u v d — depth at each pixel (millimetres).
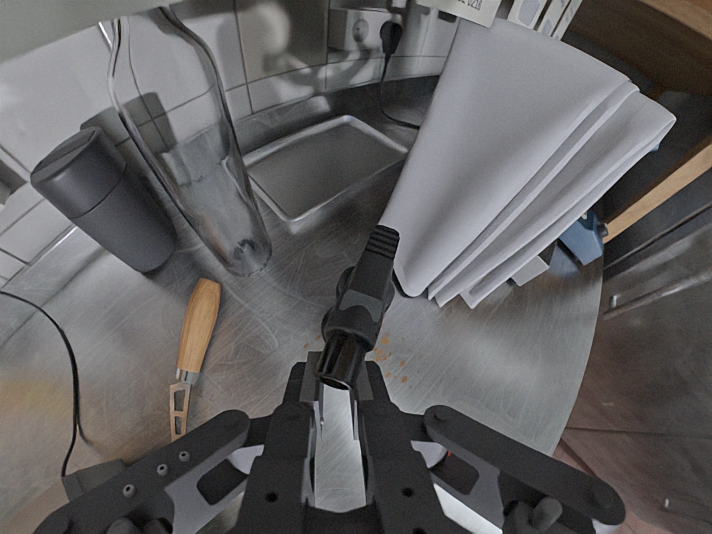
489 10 65
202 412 165
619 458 459
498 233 135
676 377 242
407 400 193
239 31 186
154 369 174
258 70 247
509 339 230
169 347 188
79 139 100
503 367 214
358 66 355
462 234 148
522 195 108
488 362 216
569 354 224
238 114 281
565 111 65
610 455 498
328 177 317
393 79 422
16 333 138
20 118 77
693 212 176
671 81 207
